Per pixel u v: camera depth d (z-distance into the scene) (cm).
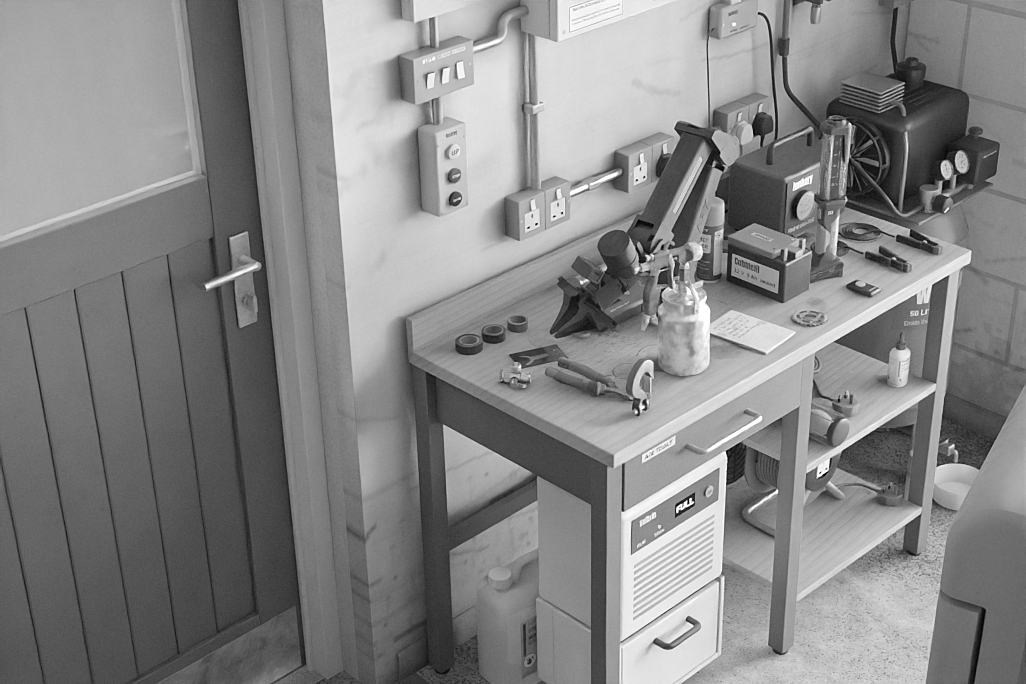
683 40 360.8
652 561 335.0
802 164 364.7
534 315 342.1
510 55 325.3
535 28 321.5
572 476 312.2
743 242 346.0
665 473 313.4
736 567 377.4
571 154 347.8
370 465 337.1
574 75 340.2
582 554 334.2
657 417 307.3
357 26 296.0
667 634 349.0
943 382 380.5
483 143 328.3
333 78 296.2
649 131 363.2
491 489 367.1
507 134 332.2
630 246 310.1
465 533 358.6
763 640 376.6
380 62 302.6
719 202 345.9
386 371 331.0
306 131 306.4
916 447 389.2
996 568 195.1
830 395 374.7
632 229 318.6
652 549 333.6
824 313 339.7
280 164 308.8
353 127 303.3
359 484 337.5
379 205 314.4
